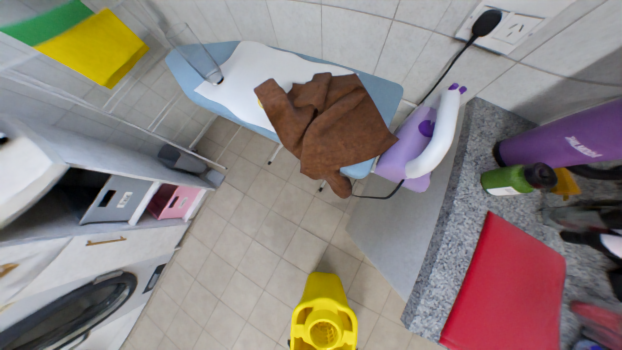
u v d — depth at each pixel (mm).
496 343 188
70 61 395
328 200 1160
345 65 445
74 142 550
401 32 296
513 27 187
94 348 758
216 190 1252
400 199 485
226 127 1434
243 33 500
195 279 1054
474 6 198
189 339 928
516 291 206
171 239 991
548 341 185
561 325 192
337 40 383
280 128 329
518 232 232
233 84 417
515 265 217
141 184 722
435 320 212
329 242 1072
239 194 1227
